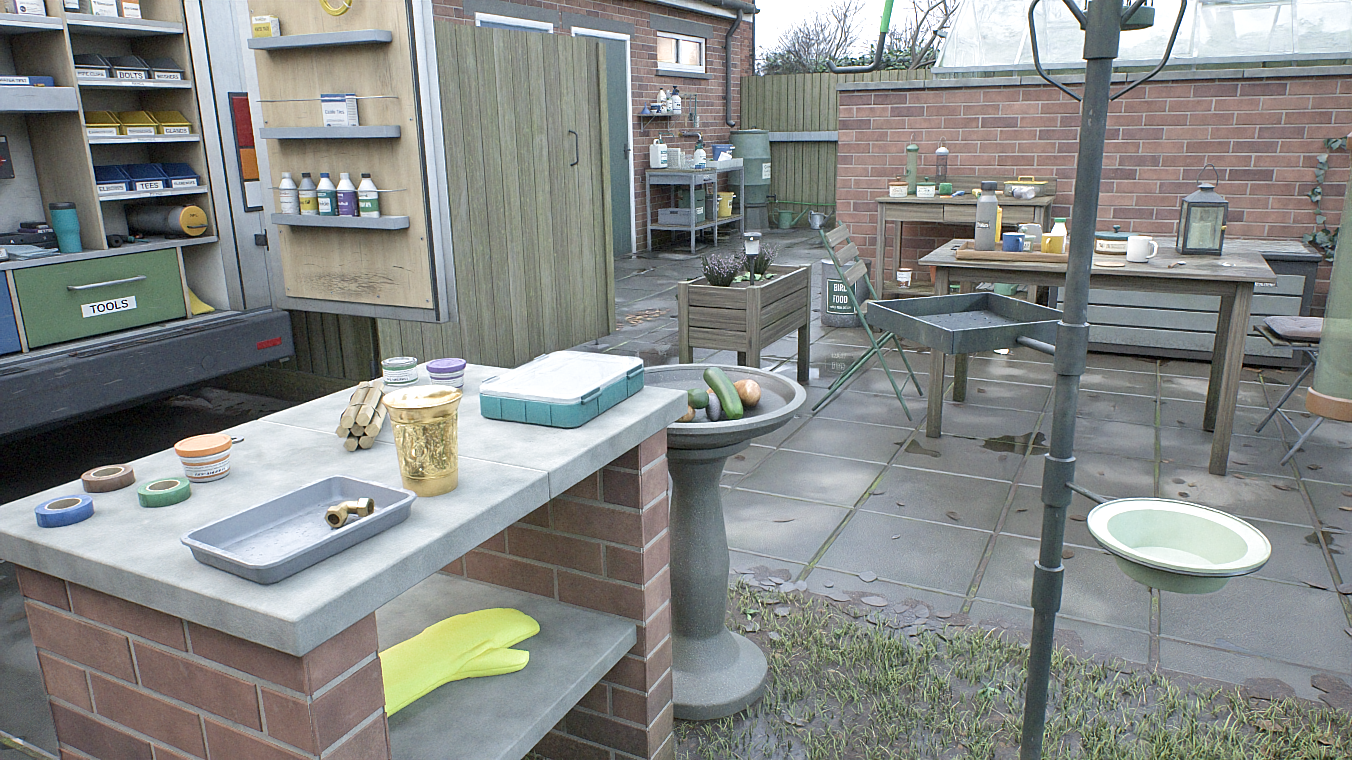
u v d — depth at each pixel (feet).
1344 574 8.652
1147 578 2.988
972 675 7.191
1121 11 3.100
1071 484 3.510
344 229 11.582
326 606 3.158
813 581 8.690
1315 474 11.050
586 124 16.616
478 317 14.890
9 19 9.882
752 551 9.314
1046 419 13.208
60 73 10.593
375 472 4.327
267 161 11.900
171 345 11.361
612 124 28.836
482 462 4.432
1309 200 16.416
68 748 4.204
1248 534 3.053
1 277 10.077
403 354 13.647
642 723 5.819
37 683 7.287
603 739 6.002
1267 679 7.063
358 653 3.459
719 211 33.188
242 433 4.915
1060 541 3.623
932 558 9.102
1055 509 3.584
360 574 3.342
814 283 24.506
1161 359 16.343
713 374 6.683
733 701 6.719
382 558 3.463
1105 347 16.631
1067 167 18.034
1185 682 7.056
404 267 11.315
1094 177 3.242
